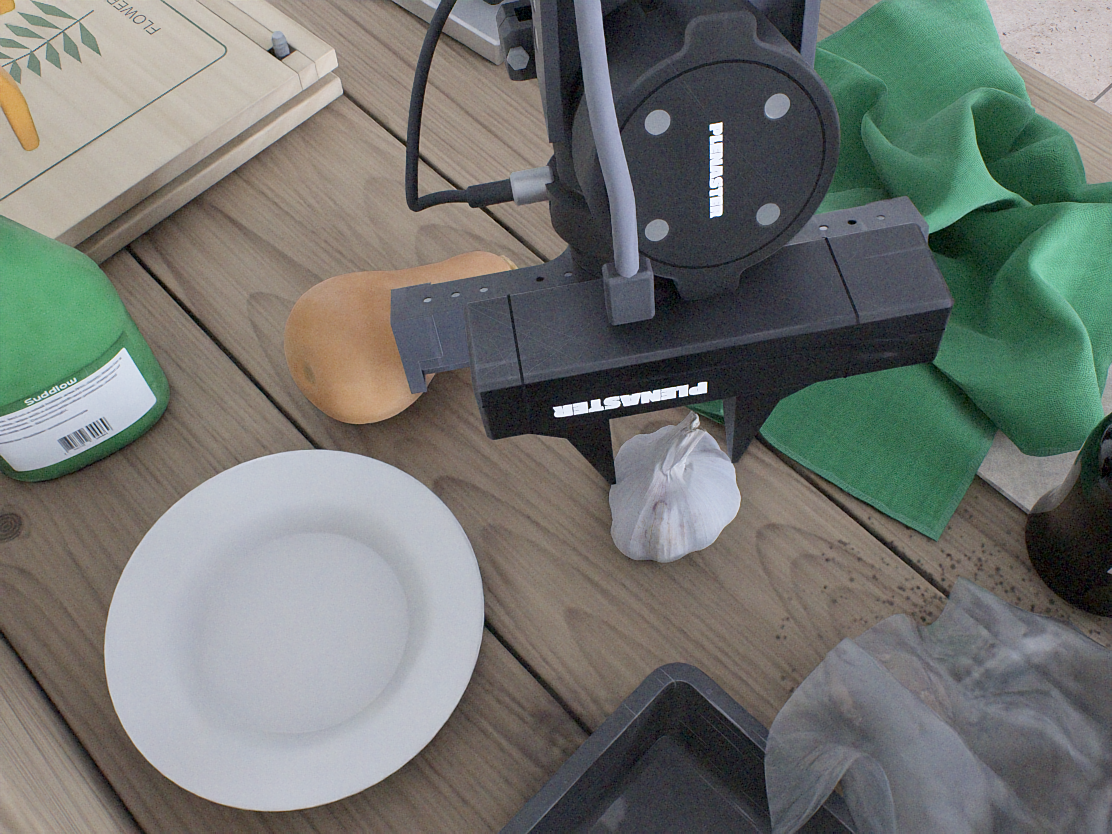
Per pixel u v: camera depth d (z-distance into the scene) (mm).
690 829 396
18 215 507
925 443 467
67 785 351
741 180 255
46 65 559
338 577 446
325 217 551
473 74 605
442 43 618
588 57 232
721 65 235
